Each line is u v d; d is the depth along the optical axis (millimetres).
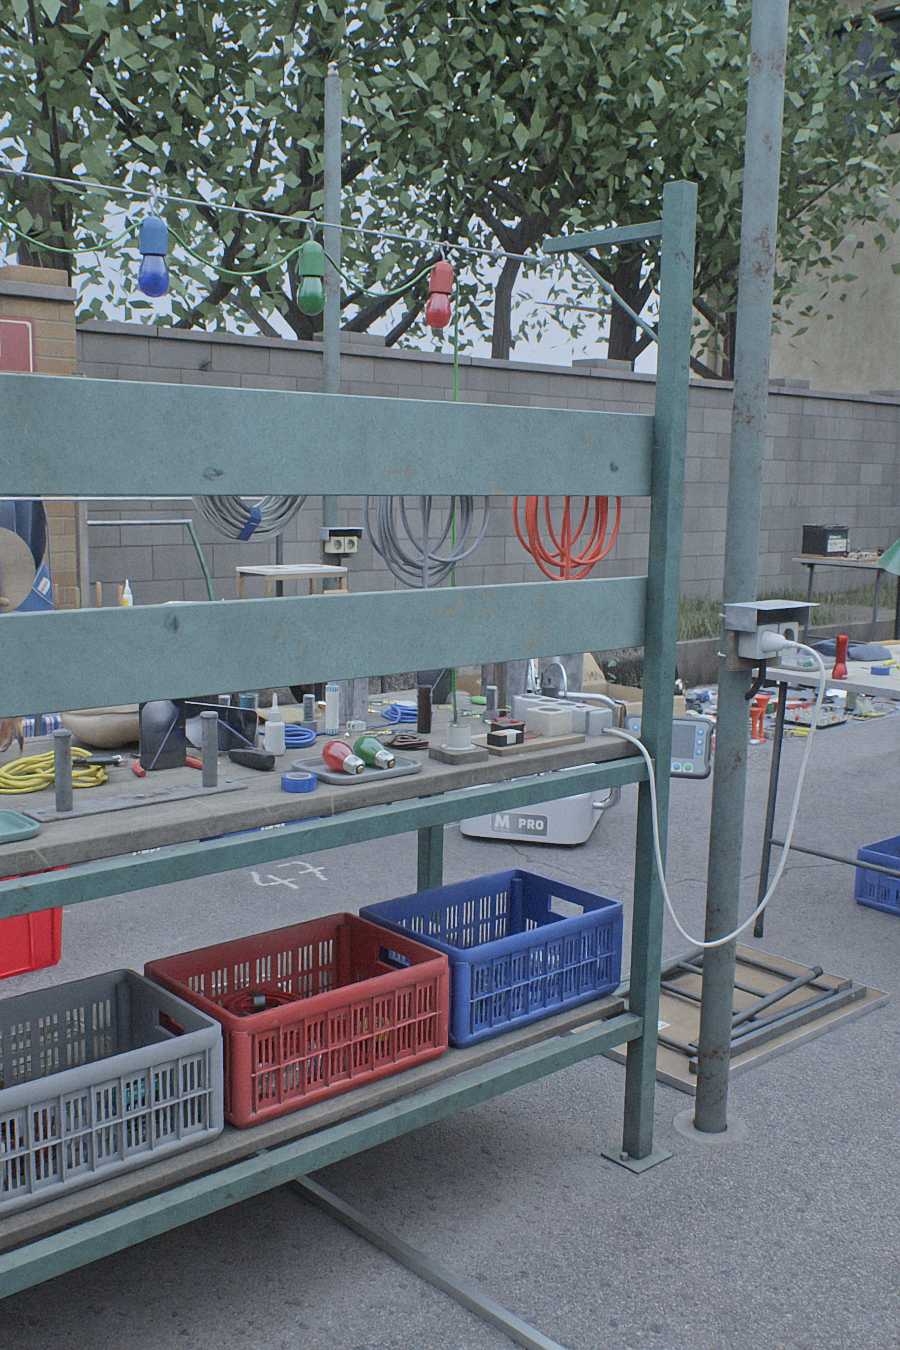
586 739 2257
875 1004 3082
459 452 1915
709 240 11419
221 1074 1818
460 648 1968
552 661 4312
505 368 9097
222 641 1690
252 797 1817
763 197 2208
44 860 1569
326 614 1794
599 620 2166
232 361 7681
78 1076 1668
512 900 2549
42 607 5501
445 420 1889
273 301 7996
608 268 12167
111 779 1905
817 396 11598
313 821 1813
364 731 2290
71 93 6745
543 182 9591
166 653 1638
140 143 6188
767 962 3322
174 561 7604
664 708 2247
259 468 1692
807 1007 2981
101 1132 1712
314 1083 1940
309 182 10745
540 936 2219
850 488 12195
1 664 1498
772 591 11357
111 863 1604
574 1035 2250
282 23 6927
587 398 9703
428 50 8383
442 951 2135
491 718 2379
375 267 12049
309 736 2168
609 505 10019
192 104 6078
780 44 2172
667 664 2236
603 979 2357
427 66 6938
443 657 1947
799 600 11477
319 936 2248
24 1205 1642
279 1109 1893
